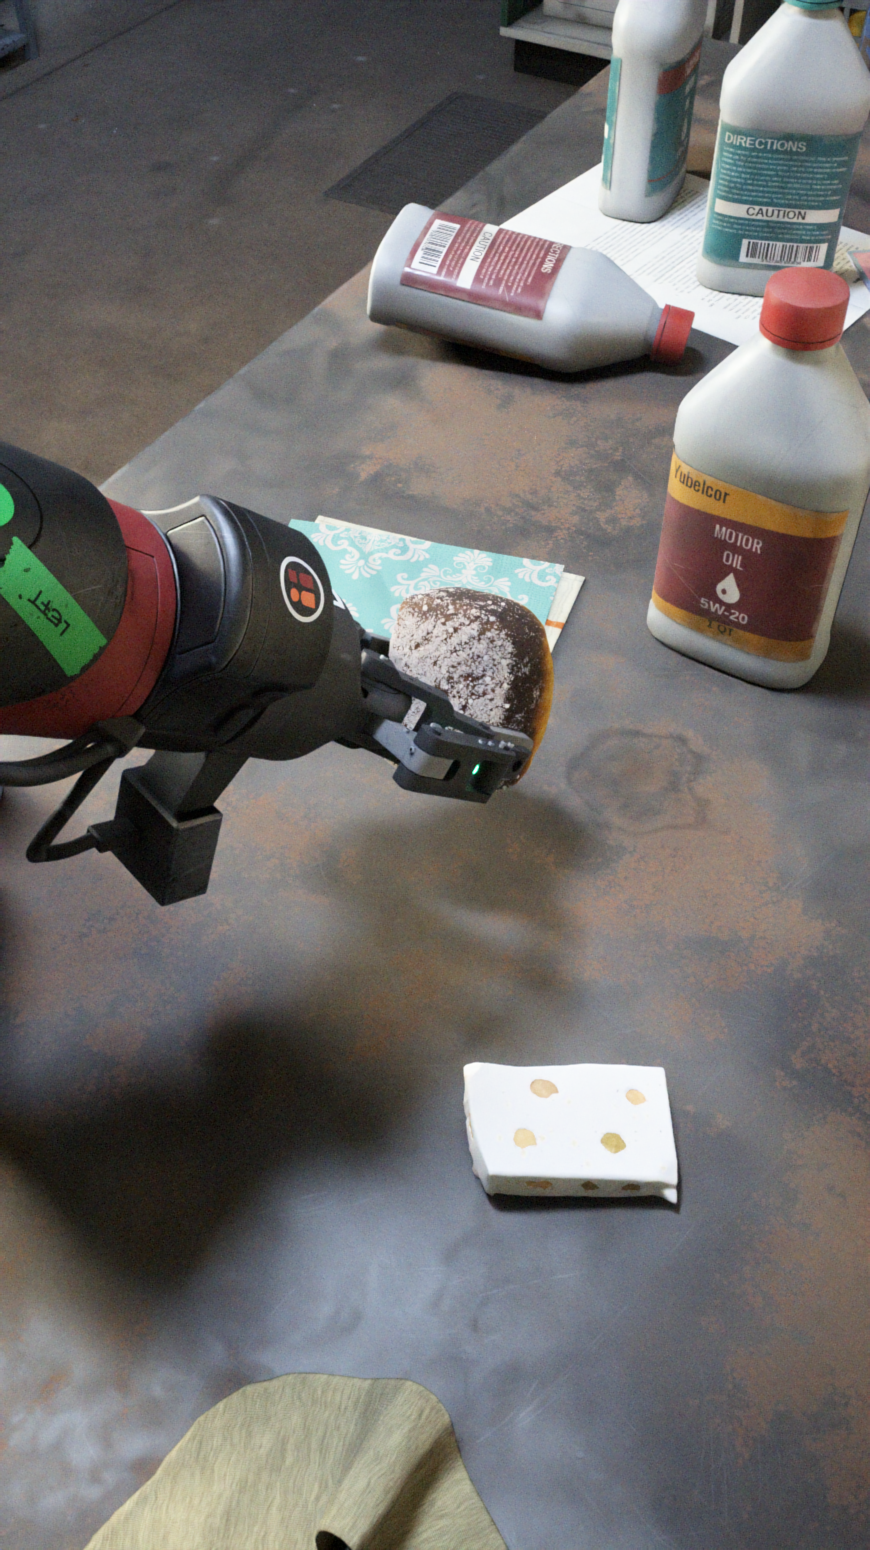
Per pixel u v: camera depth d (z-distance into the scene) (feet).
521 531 3.005
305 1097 2.120
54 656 1.420
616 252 3.779
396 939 2.310
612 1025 2.203
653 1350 1.873
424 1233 1.980
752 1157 2.056
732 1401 1.830
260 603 1.533
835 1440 1.799
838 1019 2.210
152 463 3.165
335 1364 1.862
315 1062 2.160
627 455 3.184
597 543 2.979
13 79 11.252
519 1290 1.927
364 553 2.944
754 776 2.545
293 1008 2.223
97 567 1.440
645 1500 1.752
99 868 2.407
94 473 7.834
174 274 9.253
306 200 9.920
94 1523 1.736
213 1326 1.895
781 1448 1.792
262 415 3.287
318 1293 1.924
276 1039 2.186
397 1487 1.674
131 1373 1.854
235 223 9.703
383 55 11.555
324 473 3.140
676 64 3.588
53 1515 1.742
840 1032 2.194
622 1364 1.861
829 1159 2.054
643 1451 1.790
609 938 2.311
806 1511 1.744
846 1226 1.986
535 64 11.217
